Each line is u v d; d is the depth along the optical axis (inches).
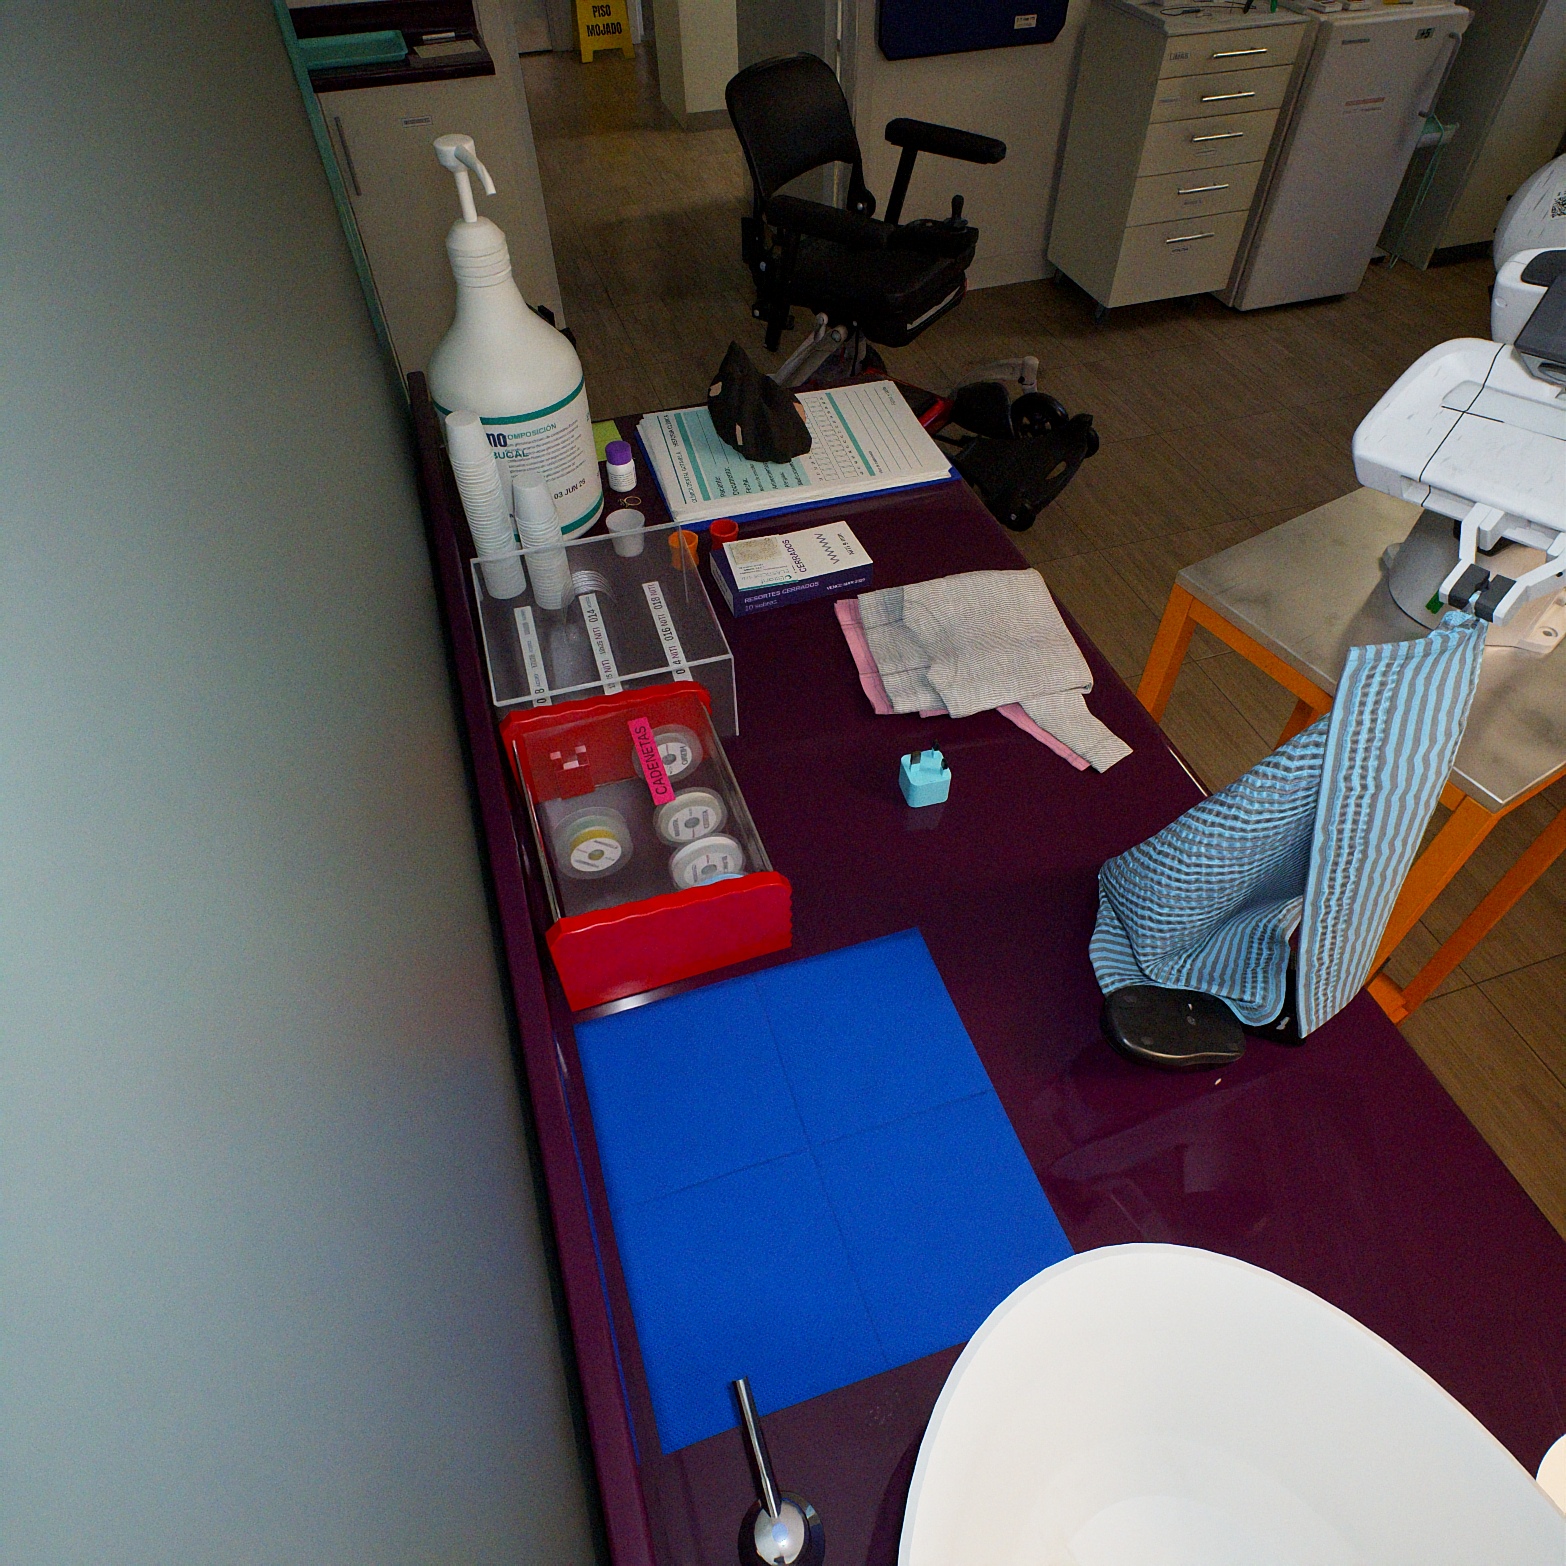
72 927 6.13
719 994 30.57
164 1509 5.54
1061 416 110.36
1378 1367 19.52
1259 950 30.34
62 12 10.42
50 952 5.82
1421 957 73.43
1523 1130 65.10
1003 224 139.77
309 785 12.49
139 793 7.55
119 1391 5.40
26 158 8.47
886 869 33.55
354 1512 8.14
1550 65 129.87
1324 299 142.09
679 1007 30.30
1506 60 129.49
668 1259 25.68
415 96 97.93
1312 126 120.87
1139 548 105.17
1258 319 138.27
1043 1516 21.00
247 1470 6.57
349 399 26.13
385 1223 11.00
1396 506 45.28
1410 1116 27.98
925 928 32.05
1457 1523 19.03
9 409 7.02
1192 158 120.75
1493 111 132.89
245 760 10.25
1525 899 76.62
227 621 10.83
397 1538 8.94
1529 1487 18.16
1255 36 112.77
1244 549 43.31
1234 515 108.83
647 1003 30.39
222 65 19.50
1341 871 24.49
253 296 16.80
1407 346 133.06
